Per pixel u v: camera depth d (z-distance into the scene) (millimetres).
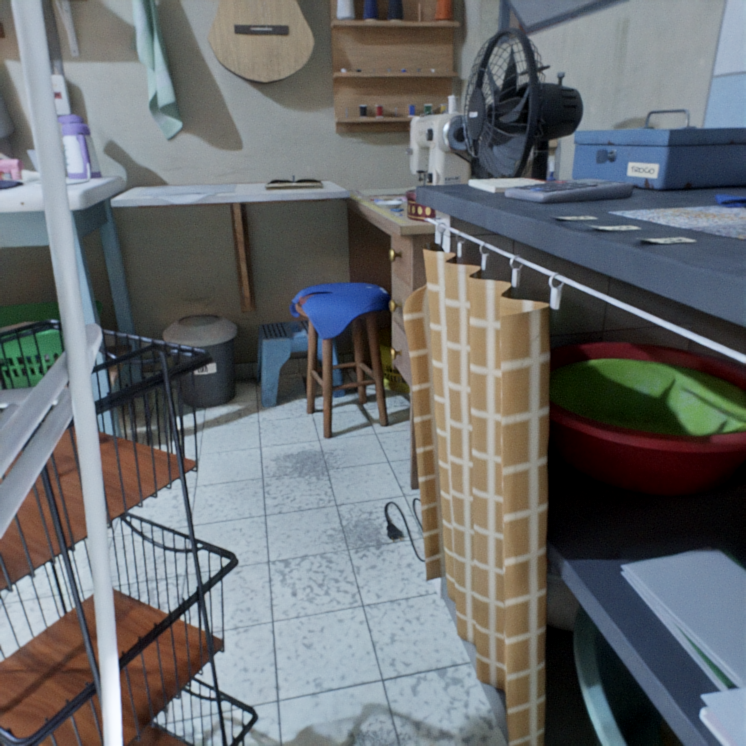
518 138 1197
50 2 1961
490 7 2081
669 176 880
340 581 1396
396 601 1333
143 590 1381
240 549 1511
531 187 824
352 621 1281
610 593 693
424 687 1128
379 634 1247
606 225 594
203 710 1092
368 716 1074
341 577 1408
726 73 1069
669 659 607
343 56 2185
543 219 643
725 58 1067
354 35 2168
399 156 2371
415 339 1064
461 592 1082
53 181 175
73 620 851
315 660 1189
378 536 1546
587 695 822
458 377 916
